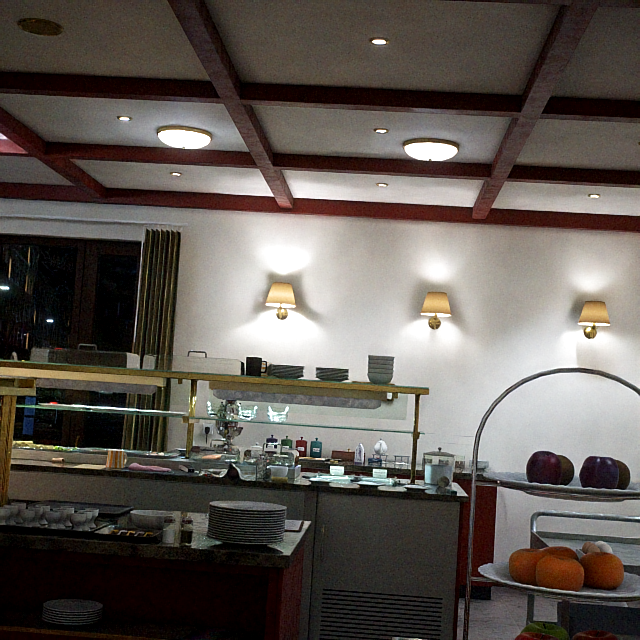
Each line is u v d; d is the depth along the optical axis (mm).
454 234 8310
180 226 8456
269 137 6454
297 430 8256
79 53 5055
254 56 4926
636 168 6625
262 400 5892
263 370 6029
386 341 8272
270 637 3250
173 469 5685
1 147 6979
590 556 1454
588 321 7943
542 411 8148
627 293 8185
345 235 8365
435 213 8264
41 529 3342
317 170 6887
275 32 4582
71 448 6064
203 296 8395
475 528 7437
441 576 5252
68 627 3339
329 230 8376
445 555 5259
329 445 8230
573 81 4983
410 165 6794
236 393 5905
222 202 8380
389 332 8276
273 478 5352
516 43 4520
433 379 8223
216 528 3362
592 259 8224
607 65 4725
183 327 8384
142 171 7724
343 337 8296
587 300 8200
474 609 7068
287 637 3570
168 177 7880
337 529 5304
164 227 8464
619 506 8050
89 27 4676
